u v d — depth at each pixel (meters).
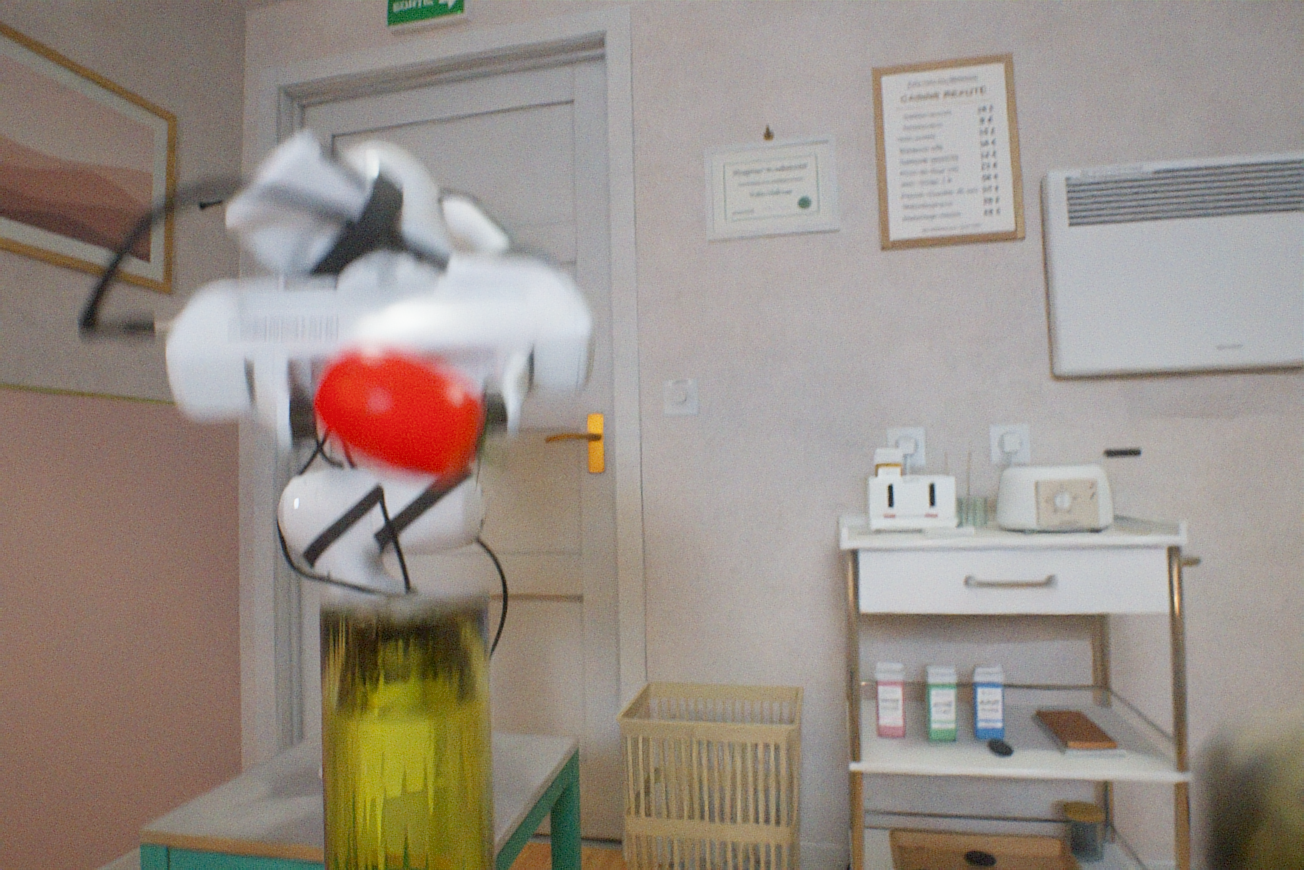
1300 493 1.614
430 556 2.148
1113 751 1.333
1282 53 1.656
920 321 1.810
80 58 1.740
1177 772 1.249
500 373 0.390
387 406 0.322
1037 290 1.755
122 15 1.852
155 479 1.926
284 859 0.811
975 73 1.794
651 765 1.572
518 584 2.086
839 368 1.847
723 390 1.907
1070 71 1.757
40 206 1.633
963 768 1.321
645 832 1.572
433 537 0.970
